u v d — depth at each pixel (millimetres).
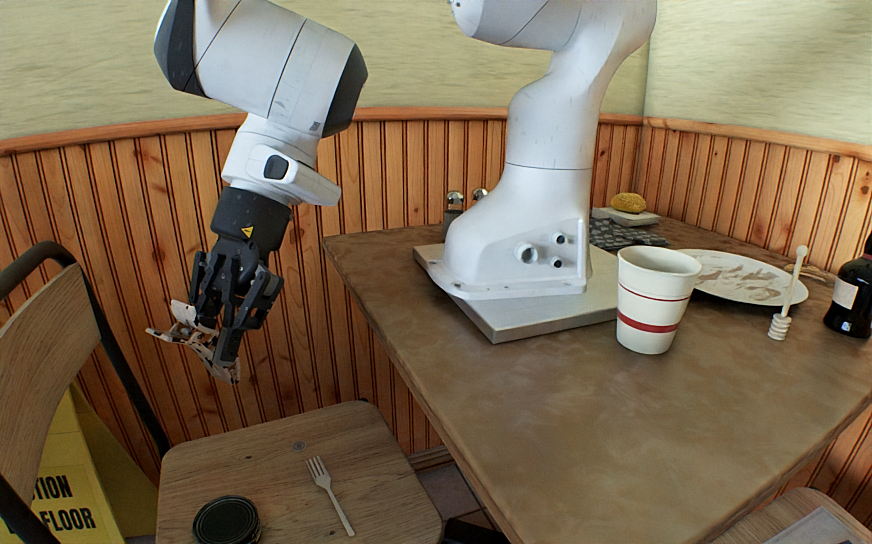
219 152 733
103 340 560
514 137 504
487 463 287
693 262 405
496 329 429
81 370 759
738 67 783
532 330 444
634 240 756
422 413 1128
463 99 867
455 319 485
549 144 478
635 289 393
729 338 439
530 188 500
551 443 304
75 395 600
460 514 1061
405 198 901
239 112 721
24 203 623
